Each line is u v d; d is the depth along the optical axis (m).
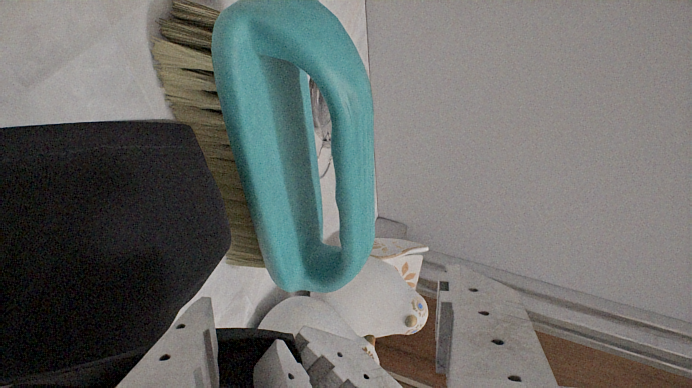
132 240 0.170
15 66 0.123
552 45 0.308
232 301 0.263
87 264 0.159
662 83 0.298
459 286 0.100
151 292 0.180
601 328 0.459
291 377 0.122
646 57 0.290
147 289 0.179
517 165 0.395
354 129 0.161
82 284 0.159
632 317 0.463
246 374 0.136
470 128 0.386
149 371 0.076
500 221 0.455
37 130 0.132
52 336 0.153
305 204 0.224
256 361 0.141
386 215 0.523
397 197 0.491
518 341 0.079
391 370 1.455
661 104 0.308
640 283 0.442
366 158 0.176
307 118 0.203
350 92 0.154
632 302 0.467
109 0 0.144
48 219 0.142
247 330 0.135
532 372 0.071
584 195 0.391
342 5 0.304
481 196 0.440
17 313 0.139
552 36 0.304
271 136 0.177
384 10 0.337
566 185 0.390
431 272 0.518
